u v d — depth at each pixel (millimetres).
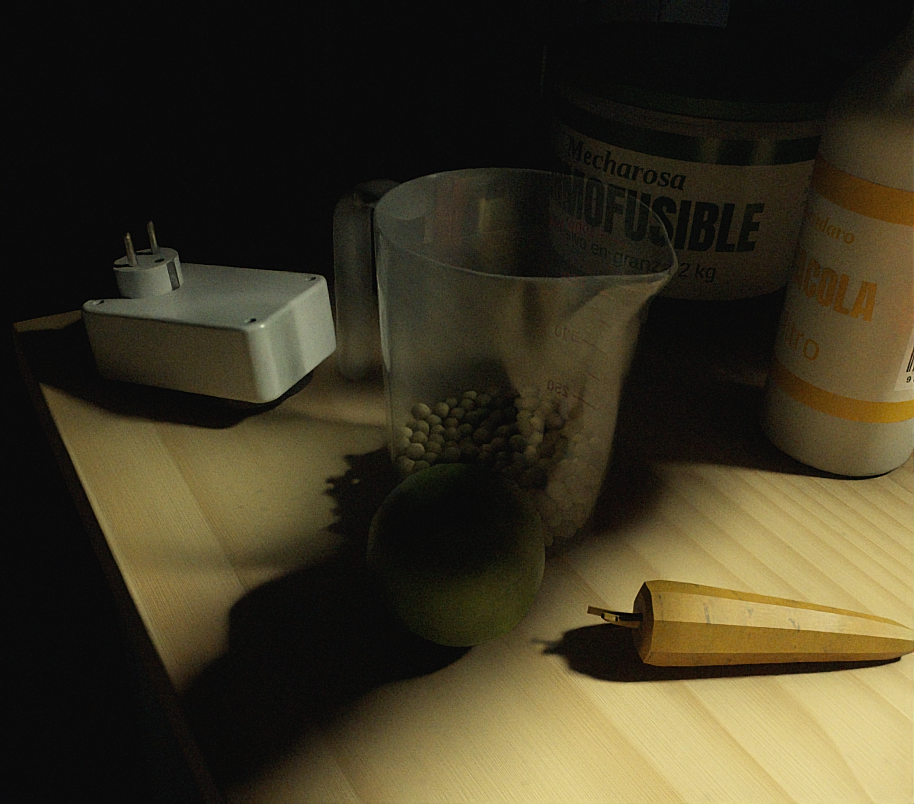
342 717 385
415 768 367
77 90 3849
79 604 1627
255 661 407
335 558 462
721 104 569
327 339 569
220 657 408
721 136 584
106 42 3699
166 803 804
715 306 650
